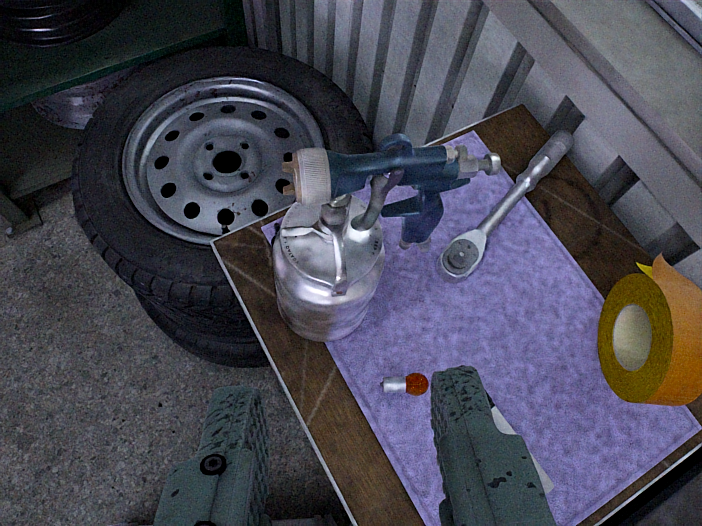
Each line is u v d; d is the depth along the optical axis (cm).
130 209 92.8
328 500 126.6
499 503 9.1
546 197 62.2
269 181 98.8
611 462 49.7
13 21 118.5
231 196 96.7
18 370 133.7
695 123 52.7
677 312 43.2
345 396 50.9
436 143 64.3
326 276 39.1
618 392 49.6
